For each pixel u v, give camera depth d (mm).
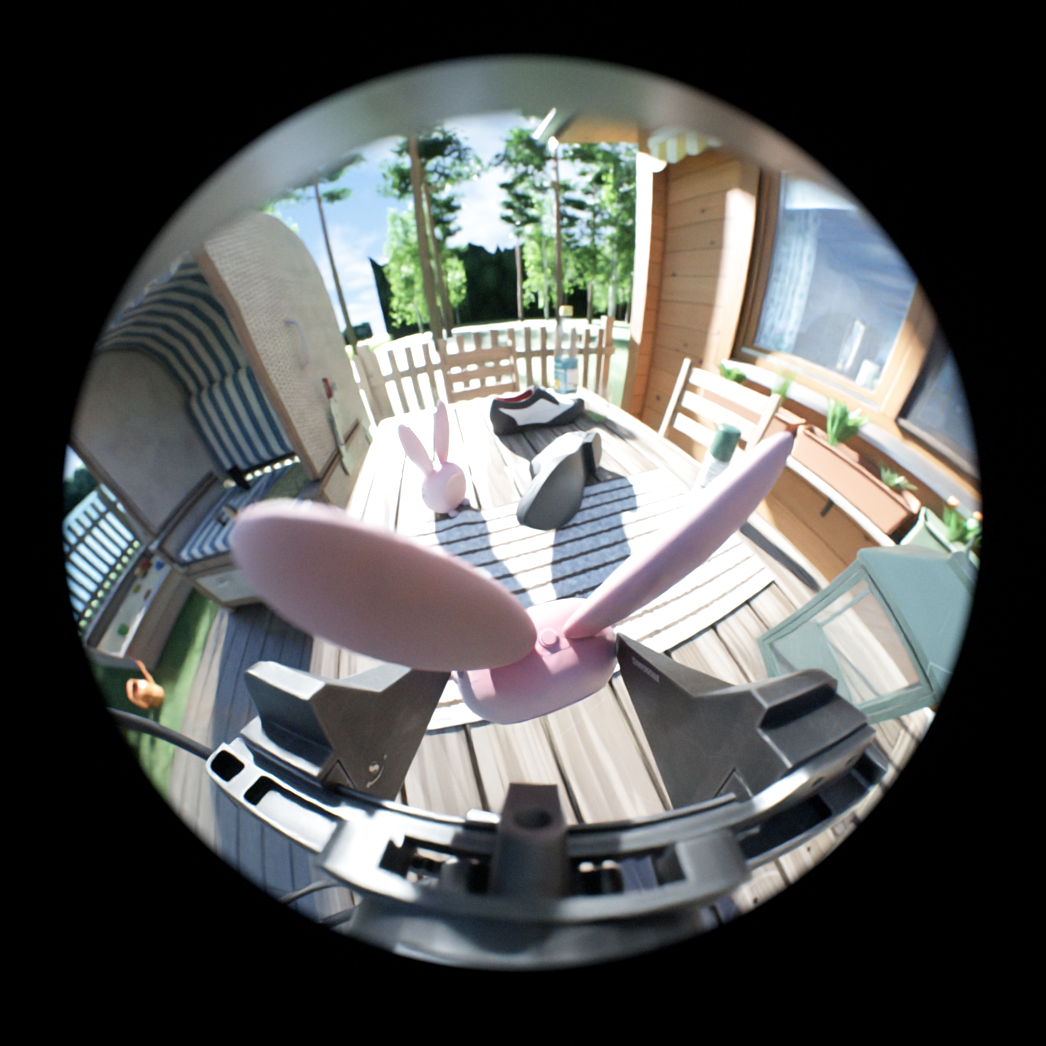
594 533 382
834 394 617
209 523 833
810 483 824
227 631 884
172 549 654
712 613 266
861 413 490
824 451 629
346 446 993
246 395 896
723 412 738
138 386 435
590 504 430
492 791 158
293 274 538
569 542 372
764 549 330
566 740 192
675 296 1244
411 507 457
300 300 612
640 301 1415
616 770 165
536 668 89
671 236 1019
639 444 589
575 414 675
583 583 320
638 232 1114
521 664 91
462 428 703
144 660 526
